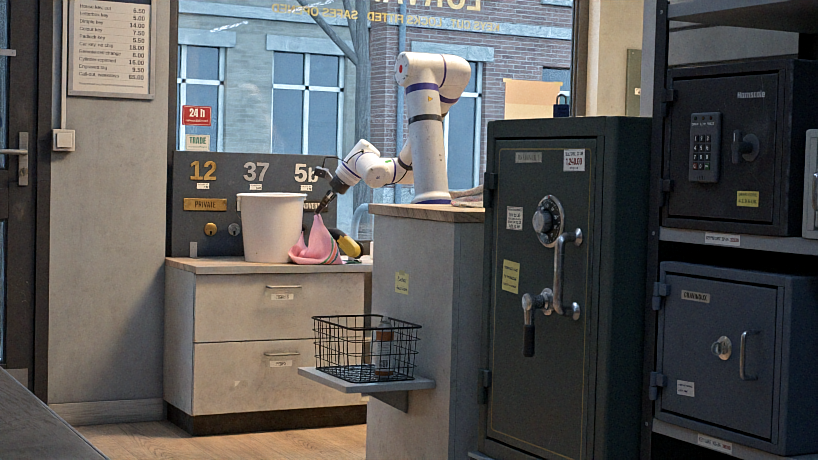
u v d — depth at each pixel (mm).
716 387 2647
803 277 2477
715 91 2653
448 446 3491
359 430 5078
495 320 3284
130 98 5048
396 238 3771
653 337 2834
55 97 4917
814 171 2407
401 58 4534
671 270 2777
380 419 3862
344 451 4697
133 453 4572
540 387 3097
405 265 3720
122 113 5037
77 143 4964
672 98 2756
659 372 2812
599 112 6067
